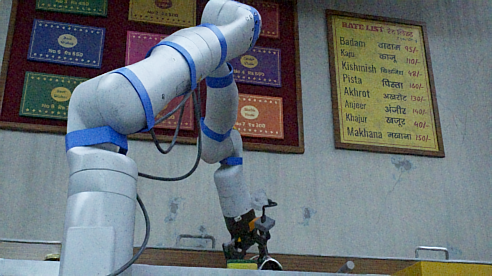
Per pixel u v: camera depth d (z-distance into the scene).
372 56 2.569
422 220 2.338
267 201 1.502
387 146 2.412
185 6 2.439
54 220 2.034
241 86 2.370
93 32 2.304
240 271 1.319
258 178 2.254
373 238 2.265
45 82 2.185
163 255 1.735
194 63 1.038
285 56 2.468
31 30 2.264
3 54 2.198
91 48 2.277
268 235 1.603
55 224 2.030
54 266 1.239
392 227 2.299
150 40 2.345
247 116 2.313
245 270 1.323
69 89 2.195
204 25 1.127
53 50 2.239
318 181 2.304
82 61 2.248
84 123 0.899
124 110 0.871
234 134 1.467
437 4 2.774
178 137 2.222
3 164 2.068
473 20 2.785
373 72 2.539
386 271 1.866
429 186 2.402
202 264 1.750
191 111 2.269
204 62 1.067
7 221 2.000
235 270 1.318
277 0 2.566
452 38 2.717
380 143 2.416
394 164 2.405
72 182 0.849
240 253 1.533
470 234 2.361
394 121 2.470
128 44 2.317
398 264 1.884
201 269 1.302
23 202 2.034
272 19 2.508
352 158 2.374
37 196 2.052
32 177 2.073
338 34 2.574
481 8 2.825
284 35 2.506
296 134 2.343
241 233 1.532
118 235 0.819
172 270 1.288
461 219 2.378
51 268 1.236
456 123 2.546
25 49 2.230
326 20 2.588
